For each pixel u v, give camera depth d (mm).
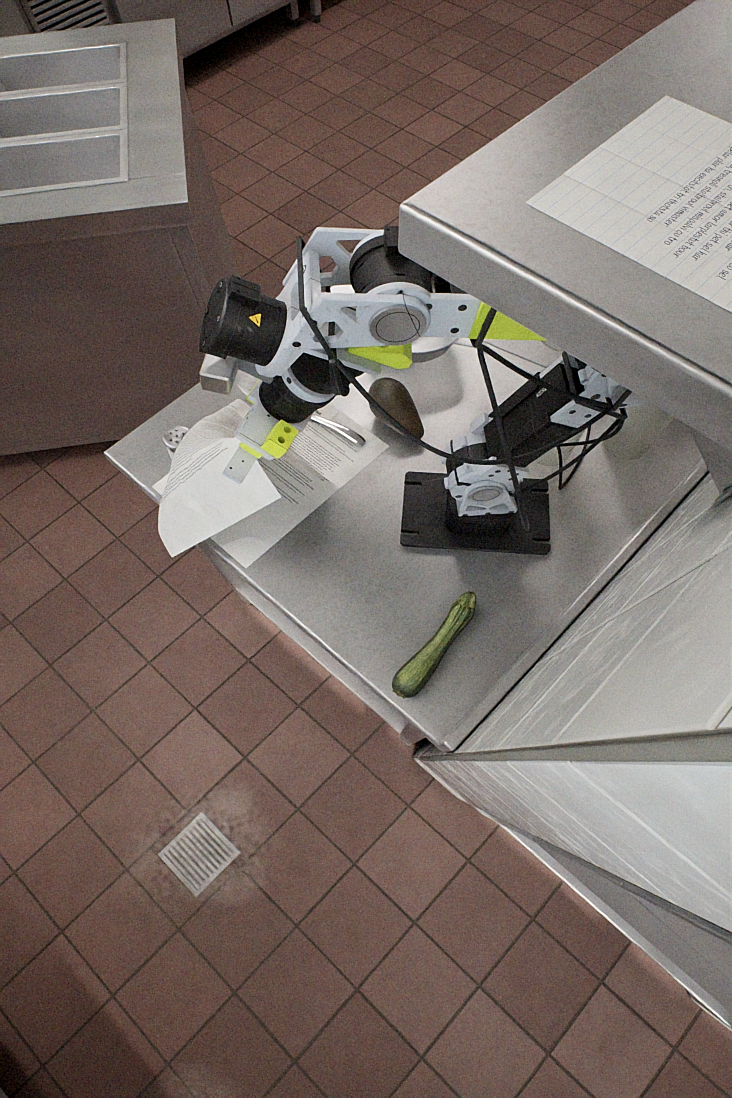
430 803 1501
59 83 1366
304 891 1428
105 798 1520
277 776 1534
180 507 785
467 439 692
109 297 1312
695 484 803
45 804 1517
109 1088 1283
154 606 1725
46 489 1889
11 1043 1318
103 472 1909
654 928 596
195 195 1348
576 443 702
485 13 2932
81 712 1608
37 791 1530
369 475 885
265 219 2364
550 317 275
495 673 765
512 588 810
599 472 879
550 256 270
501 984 1345
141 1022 1330
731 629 197
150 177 1134
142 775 1541
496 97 2656
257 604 1515
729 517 377
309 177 2461
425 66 2760
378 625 793
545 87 2679
